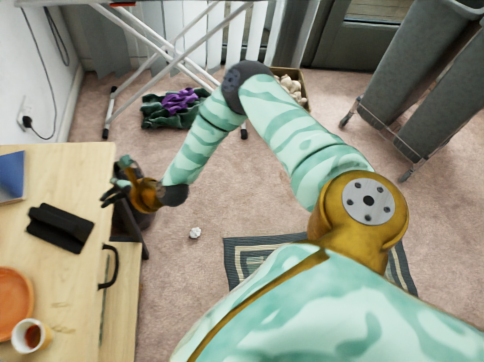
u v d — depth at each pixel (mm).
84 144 818
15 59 1304
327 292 211
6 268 656
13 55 1286
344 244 253
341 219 269
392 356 183
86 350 618
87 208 744
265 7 1655
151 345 1436
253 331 202
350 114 1852
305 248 251
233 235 1651
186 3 1600
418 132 1555
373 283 217
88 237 712
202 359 204
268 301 217
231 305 235
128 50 2007
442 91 1334
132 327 1223
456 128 1390
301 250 252
